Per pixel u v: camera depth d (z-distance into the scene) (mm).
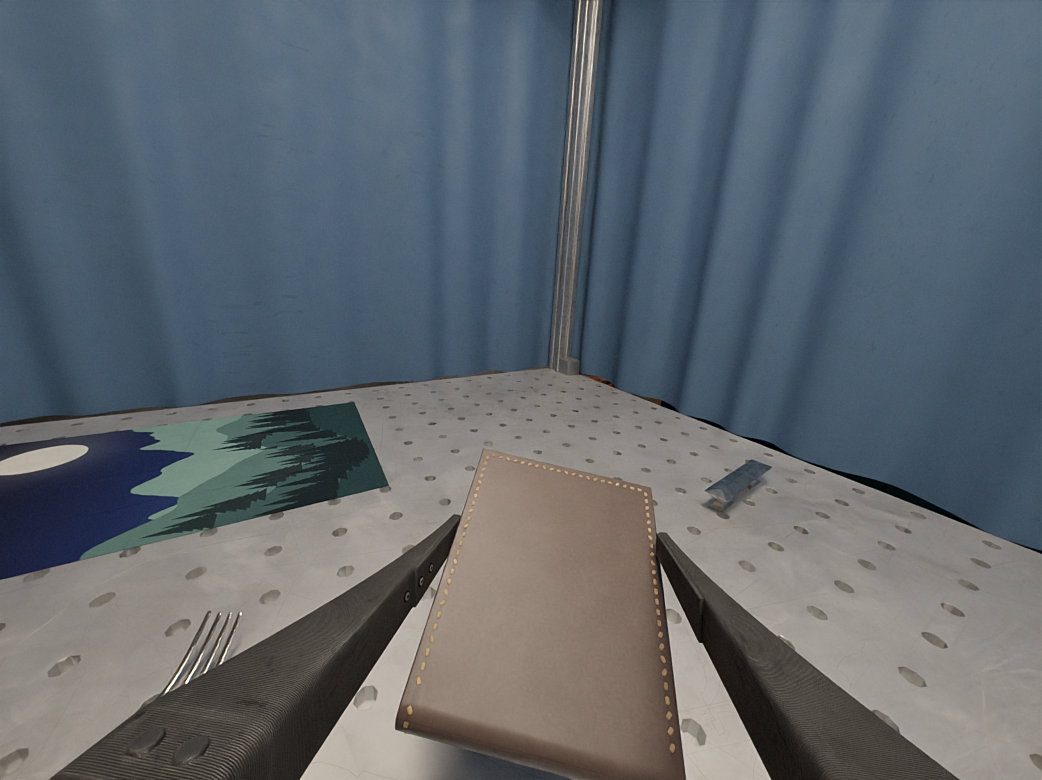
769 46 489
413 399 667
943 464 404
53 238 475
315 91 571
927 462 418
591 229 842
